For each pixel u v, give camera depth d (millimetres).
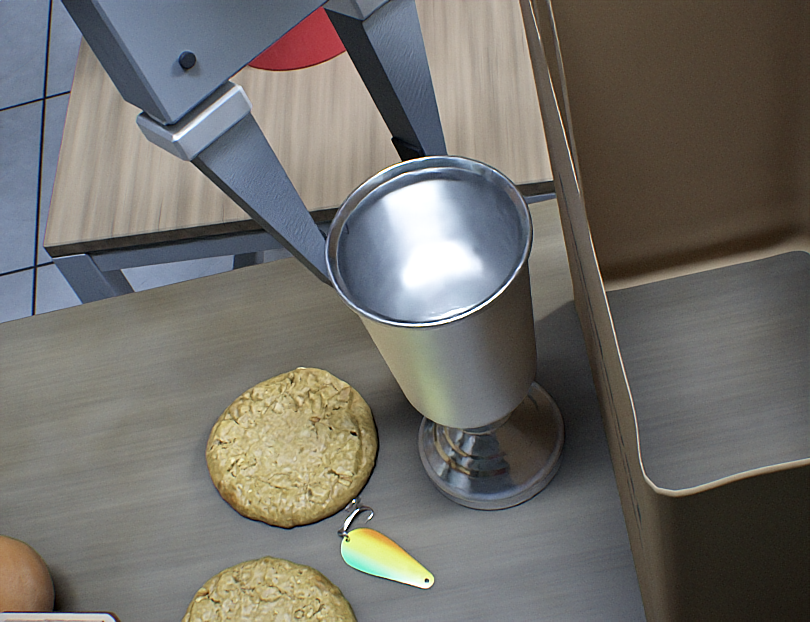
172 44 462
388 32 521
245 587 643
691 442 648
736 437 645
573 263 636
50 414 733
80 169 1084
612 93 583
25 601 622
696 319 684
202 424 710
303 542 661
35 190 1870
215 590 645
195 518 680
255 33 479
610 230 663
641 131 605
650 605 546
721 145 620
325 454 673
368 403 697
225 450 685
